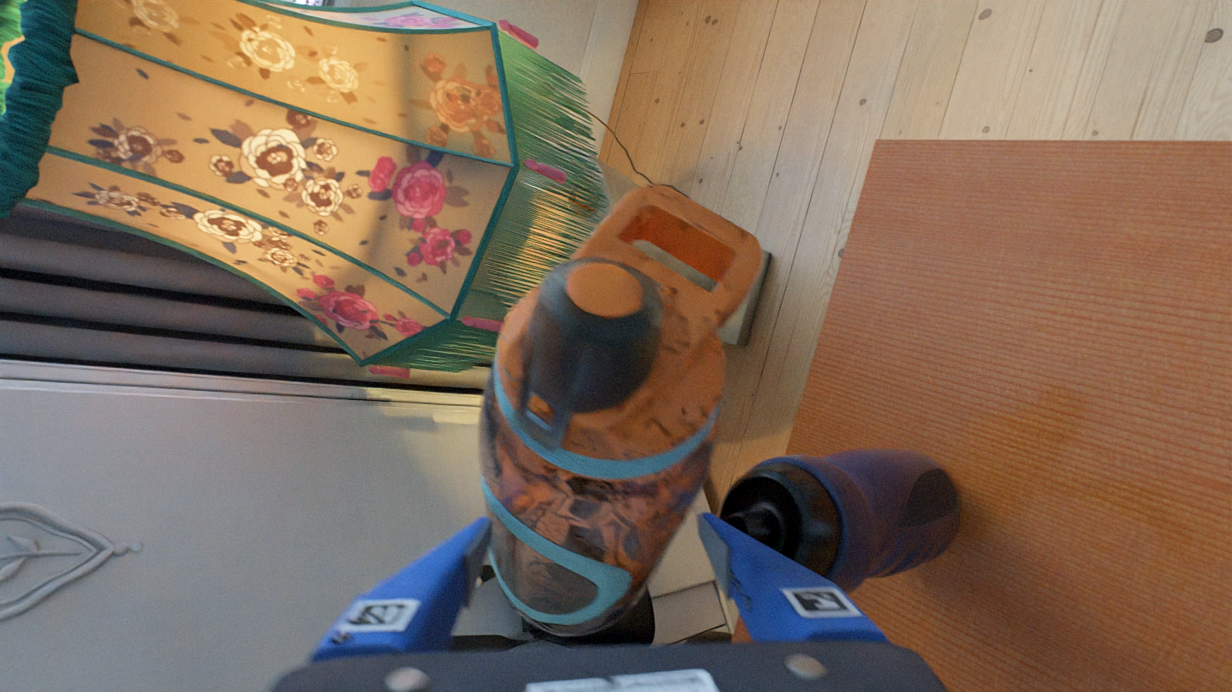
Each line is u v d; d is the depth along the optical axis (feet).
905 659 0.340
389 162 2.254
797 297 4.491
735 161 5.033
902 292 1.561
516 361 0.502
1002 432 1.372
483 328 2.577
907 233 1.571
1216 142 1.191
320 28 2.211
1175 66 3.187
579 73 5.860
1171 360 1.195
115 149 1.826
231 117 1.968
